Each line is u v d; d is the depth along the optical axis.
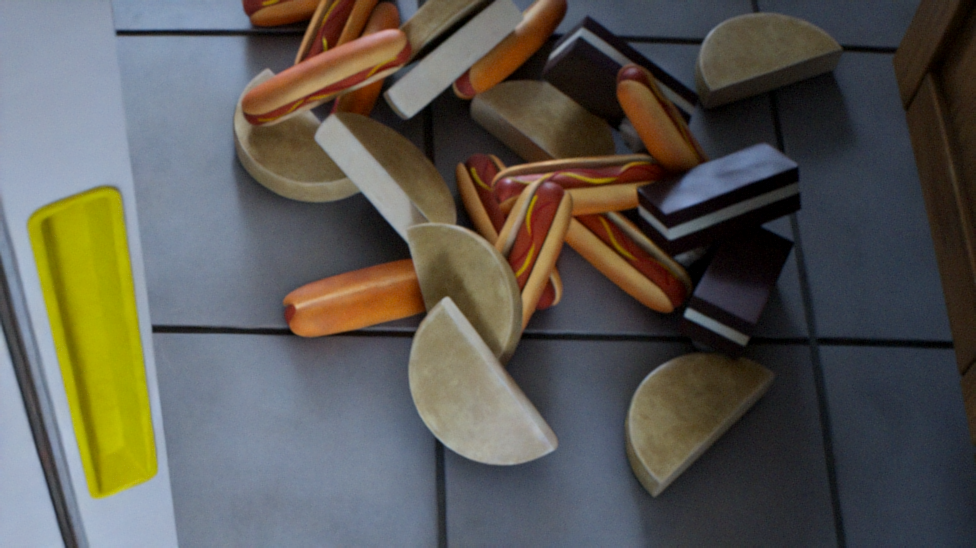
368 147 1.263
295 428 1.234
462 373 1.176
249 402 1.246
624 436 1.204
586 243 1.259
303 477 1.216
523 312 1.217
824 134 1.322
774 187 1.207
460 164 1.294
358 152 1.264
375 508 1.202
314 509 1.205
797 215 1.290
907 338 1.236
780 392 1.222
